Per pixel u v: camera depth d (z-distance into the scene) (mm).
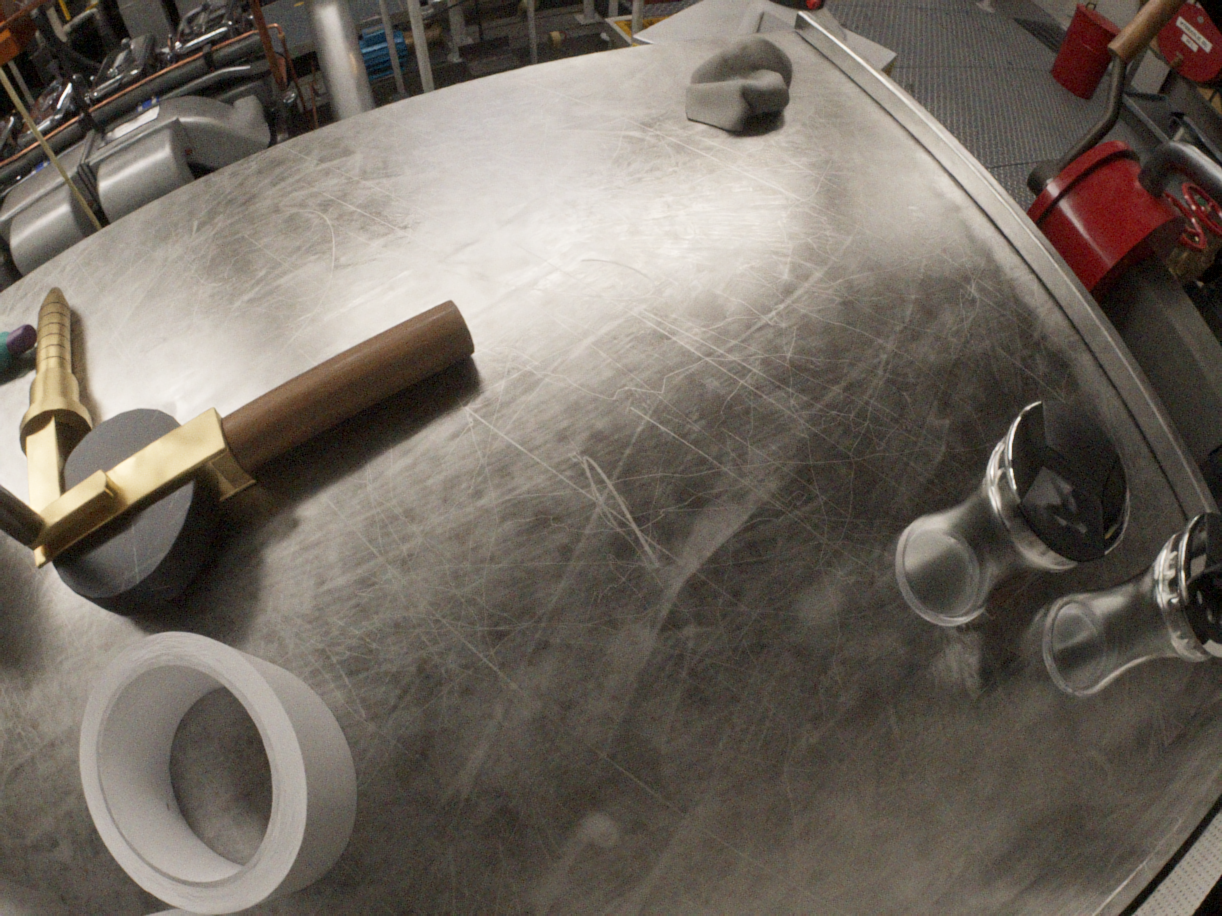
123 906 178
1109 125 400
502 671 236
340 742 215
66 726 212
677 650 240
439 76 2109
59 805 195
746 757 222
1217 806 157
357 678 233
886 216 343
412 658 238
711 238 329
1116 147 365
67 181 916
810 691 232
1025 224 322
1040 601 245
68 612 237
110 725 176
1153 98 2002
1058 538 155
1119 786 202
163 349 301
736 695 232
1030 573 250
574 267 319
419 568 253
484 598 248
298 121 1822
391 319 306
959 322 310
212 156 1232
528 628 244
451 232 330
